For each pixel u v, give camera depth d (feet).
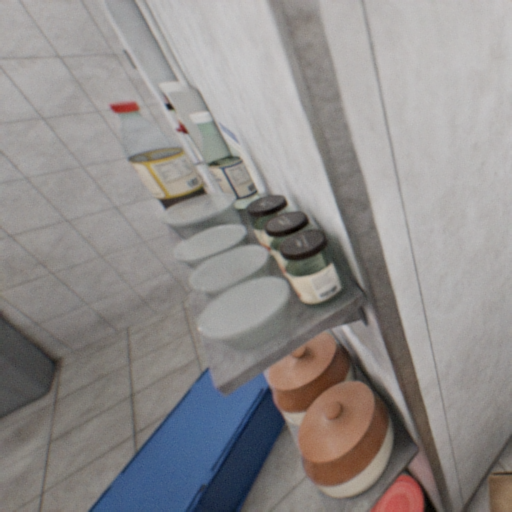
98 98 5.563
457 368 2.525
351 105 1.095
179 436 4.227
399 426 2.912
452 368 2.453
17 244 5.424
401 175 1.381
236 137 2.505
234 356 1.301
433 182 1.556
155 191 1.952
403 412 2.534
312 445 2.147
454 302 2.125
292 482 4.551
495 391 3.518
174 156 1.946
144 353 6.379
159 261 7.004
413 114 1.317
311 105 0.989
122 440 5.025
